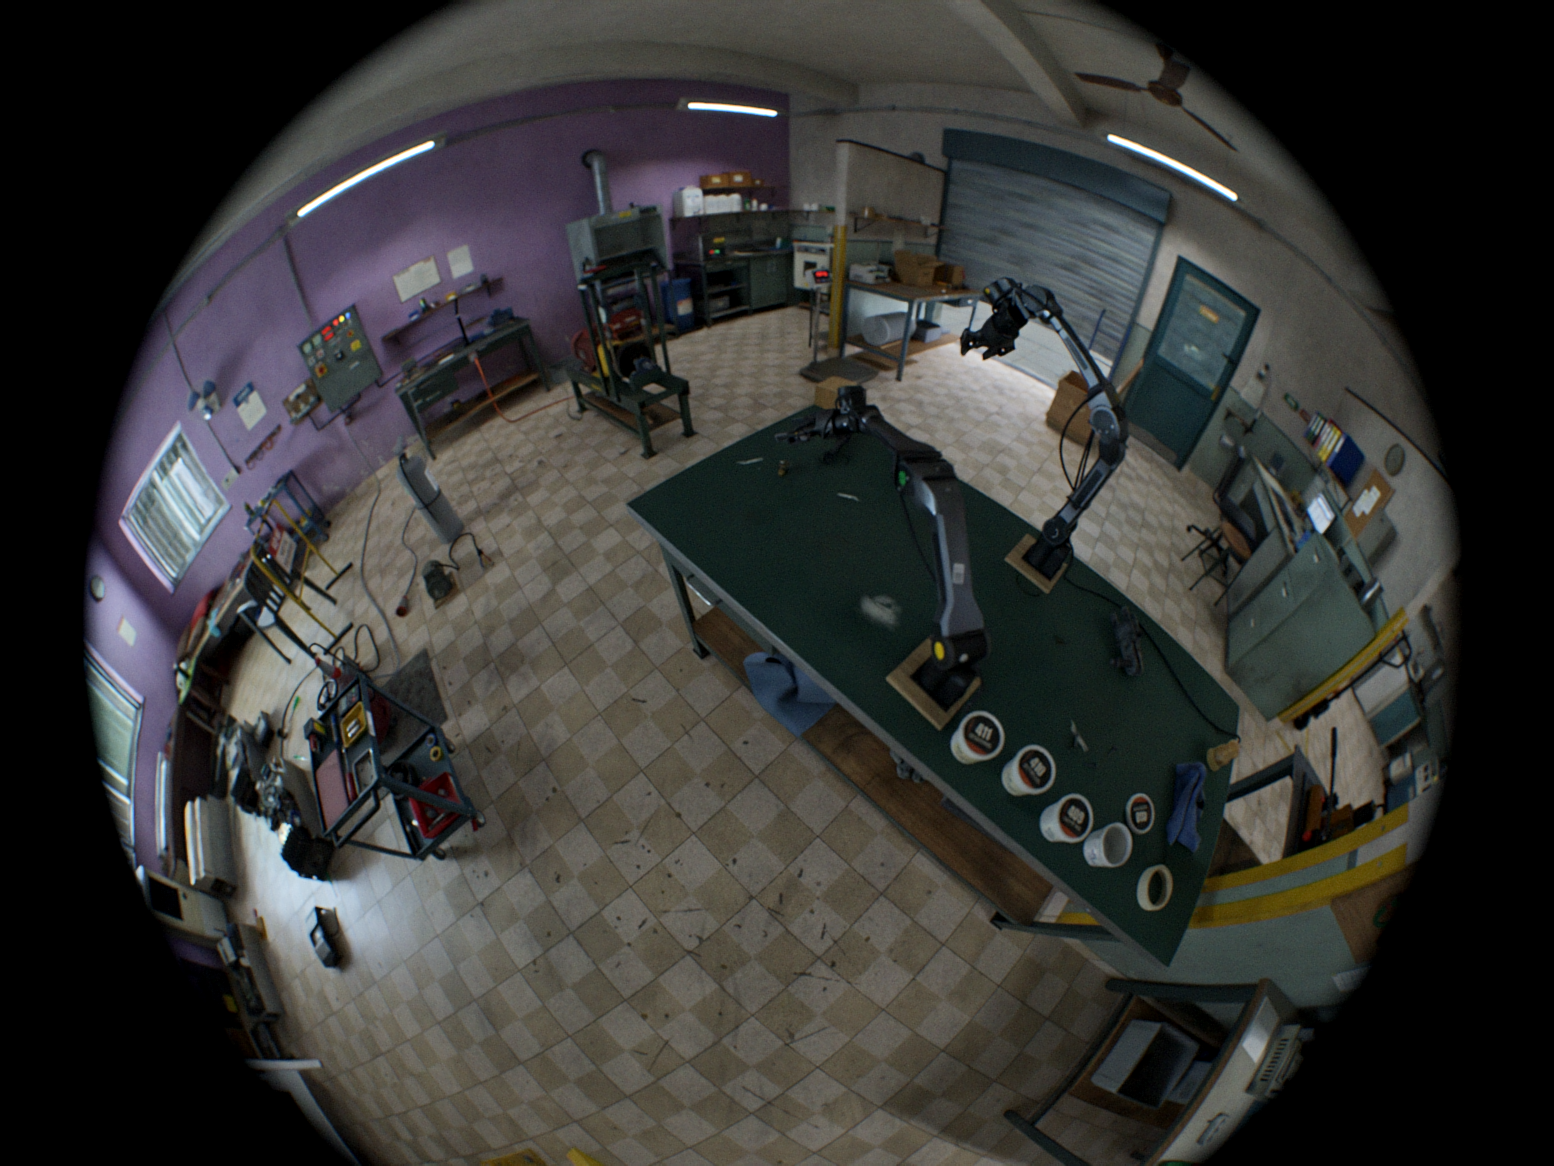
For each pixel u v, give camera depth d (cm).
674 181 282.2
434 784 115.4
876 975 98.4
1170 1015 56.4
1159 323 204.4
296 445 178.1
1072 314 265.8
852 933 107.5
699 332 402.1
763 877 119.4
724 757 143.5
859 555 90.6
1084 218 182.7
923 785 117.8
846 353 349.1
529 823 125.7
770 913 112.3
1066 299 259.8
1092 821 49.9
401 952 83.2
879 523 96.6
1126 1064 40.4
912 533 69.4
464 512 229.4
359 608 184.4
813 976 99.4
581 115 159.0
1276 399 138.0
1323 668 82.2
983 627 60.0
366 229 111.6
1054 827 51.6
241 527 151.5
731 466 110.1
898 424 271.7
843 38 90.3
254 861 73.5
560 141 173.1
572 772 138.3
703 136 248.9
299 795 99.1
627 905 112.0
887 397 297.2
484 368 303.3
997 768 63.0
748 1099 71.0
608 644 170.4
